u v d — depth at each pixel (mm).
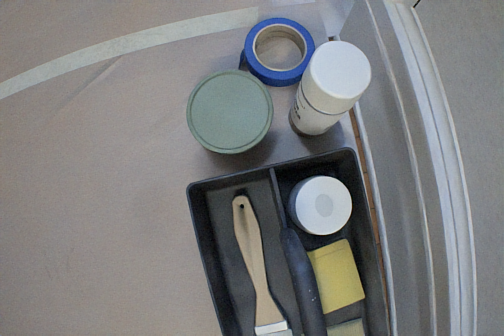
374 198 470
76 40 514
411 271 379
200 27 511
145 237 473
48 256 467
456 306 248
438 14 226
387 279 453
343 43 293
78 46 512
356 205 428
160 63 505
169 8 519
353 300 432
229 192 477
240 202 460
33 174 484
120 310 458
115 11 520
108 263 468
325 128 416
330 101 302
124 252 470
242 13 514
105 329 454
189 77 502
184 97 498
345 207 399
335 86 288
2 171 484
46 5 526
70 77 504
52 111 497
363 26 392
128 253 470
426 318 337
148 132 492
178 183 483
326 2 520
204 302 462
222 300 416
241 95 422
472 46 195
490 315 205
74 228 474
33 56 512
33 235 471
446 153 258
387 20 304
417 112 293
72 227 474
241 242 453
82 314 456
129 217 477
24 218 474
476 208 229
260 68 466
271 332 434
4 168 485
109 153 488
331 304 432
